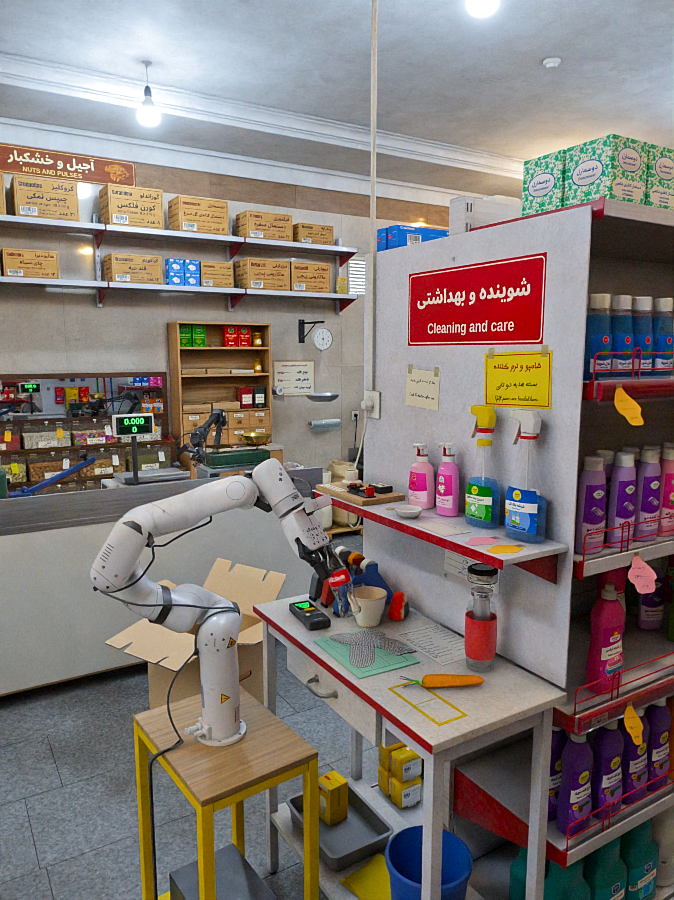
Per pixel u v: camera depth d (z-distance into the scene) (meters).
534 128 5.313
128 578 1.584
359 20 3.578
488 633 1.586
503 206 1.758
